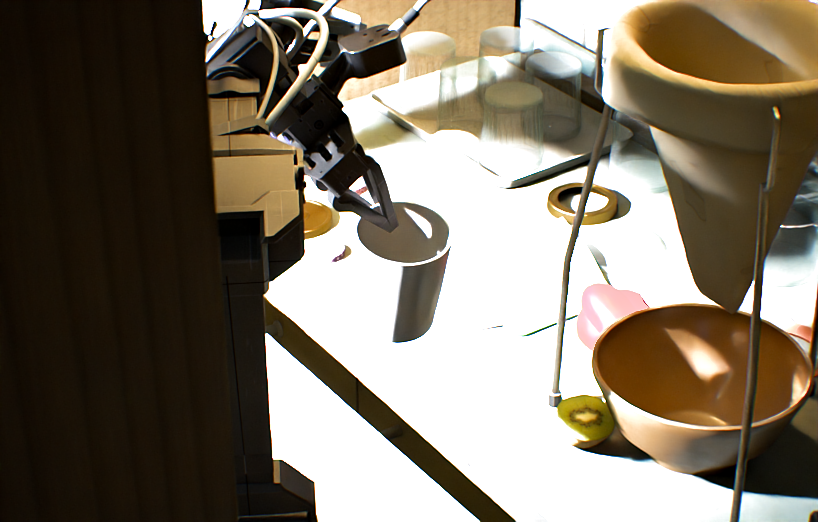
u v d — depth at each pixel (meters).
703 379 1.687
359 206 1.460
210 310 0.387
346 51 1.425
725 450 1.537
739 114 1.345
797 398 1.581
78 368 0.373
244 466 1.238
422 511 1.517
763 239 1.387
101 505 0.394
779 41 1.504
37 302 0.359
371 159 1.449
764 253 1.392
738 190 1.426
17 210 0.346
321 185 1.492
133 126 0.353
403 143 2.187
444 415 1.692
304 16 1.295
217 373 0.396
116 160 0.355
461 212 2.036
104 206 0.358
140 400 0.387
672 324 1.685
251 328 1.132
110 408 0.383
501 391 1.727
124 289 0.371
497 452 1.641
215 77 1.303
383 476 1.559
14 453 0.373
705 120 1.365
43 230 0.352
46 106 0.340
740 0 1.509
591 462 1.628
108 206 0.359
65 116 0.343
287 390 1.674
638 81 1.386
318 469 1.568
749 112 1.341
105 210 0.359
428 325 1.516
